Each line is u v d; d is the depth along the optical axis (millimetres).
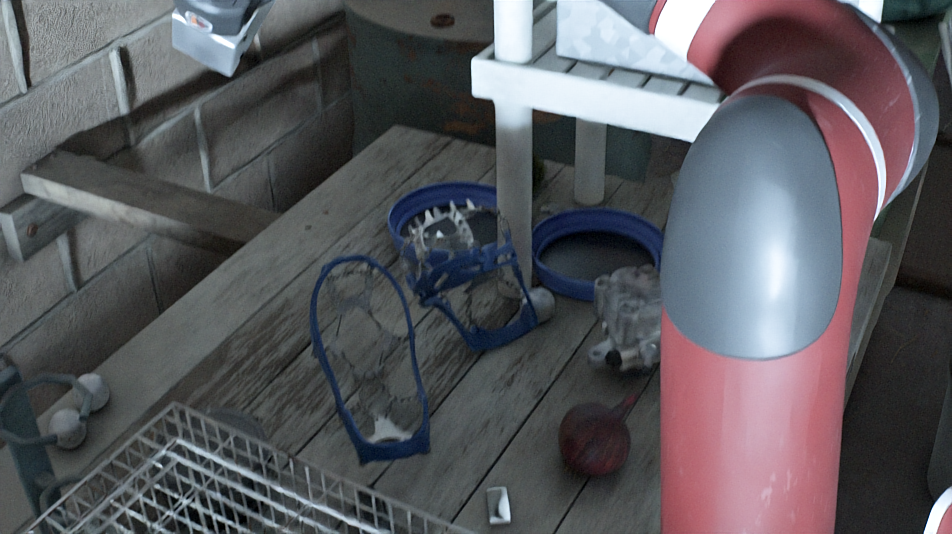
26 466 939
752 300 534
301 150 2559
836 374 551
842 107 547
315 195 1617
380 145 1741
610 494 1110
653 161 3312
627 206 1574
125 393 1252
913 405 2369
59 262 1939
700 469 586
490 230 1521
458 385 1258
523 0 1182
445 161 1695
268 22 2322
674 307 569
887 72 601
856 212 534
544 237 1489
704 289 549
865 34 626
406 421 1209
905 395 2399
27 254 1808
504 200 1320
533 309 1258
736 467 571
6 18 1684
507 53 1214
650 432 1185
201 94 2189
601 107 1176
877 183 549
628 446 1109
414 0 1880
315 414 1221
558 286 1393
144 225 1689
